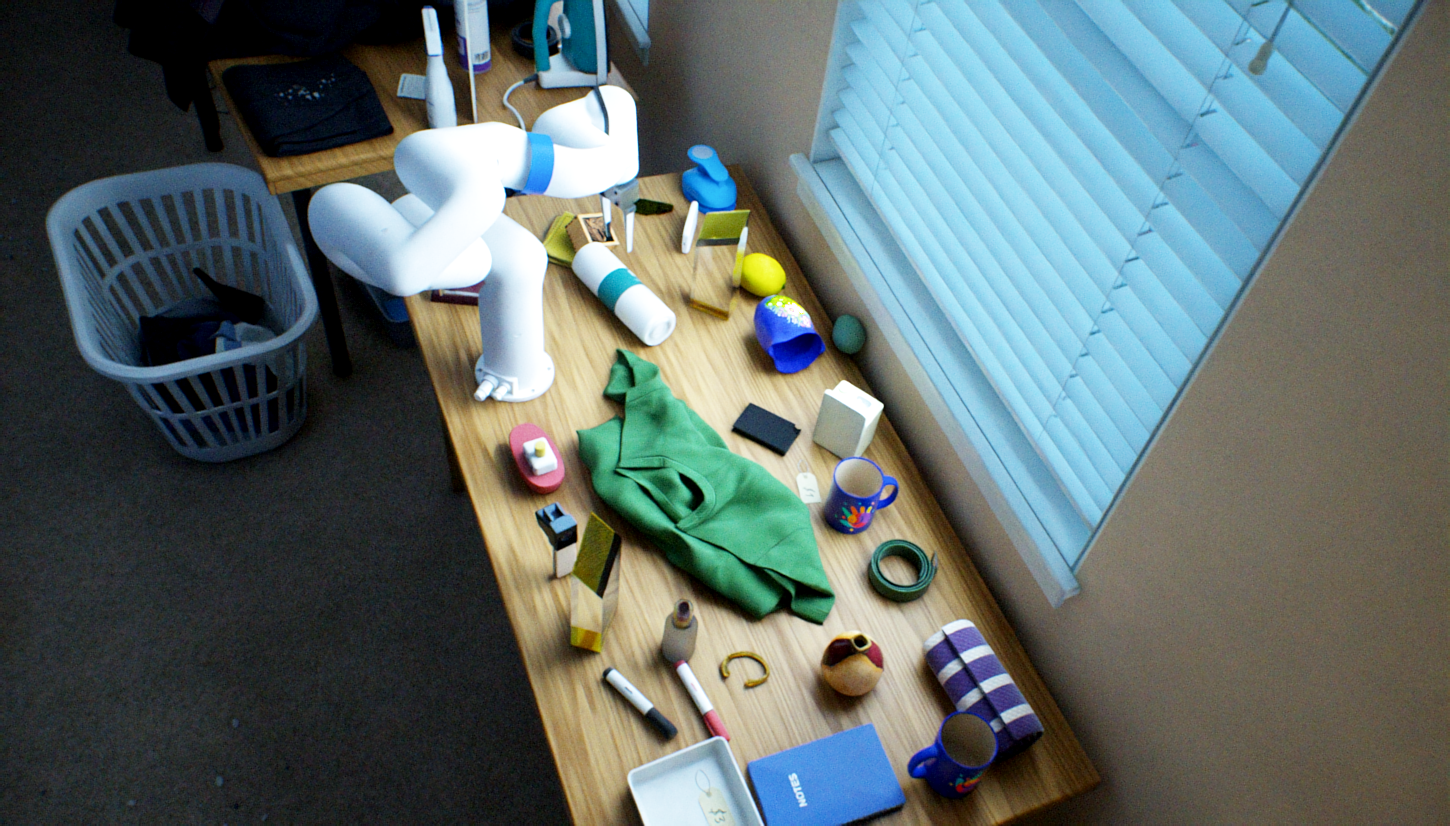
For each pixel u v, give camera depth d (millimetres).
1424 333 1078
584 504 1848
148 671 2363
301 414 2725
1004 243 1730
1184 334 1409
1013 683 1700
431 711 2395
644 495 1839
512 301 1792
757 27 2262
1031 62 1561
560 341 2051
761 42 2261
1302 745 1349
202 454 2633
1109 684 1676
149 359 2670
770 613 1778
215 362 2361
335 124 2302
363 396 2854
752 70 2331
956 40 1723
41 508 2547
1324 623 1273
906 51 1844
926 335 1943
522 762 2358
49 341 2815
